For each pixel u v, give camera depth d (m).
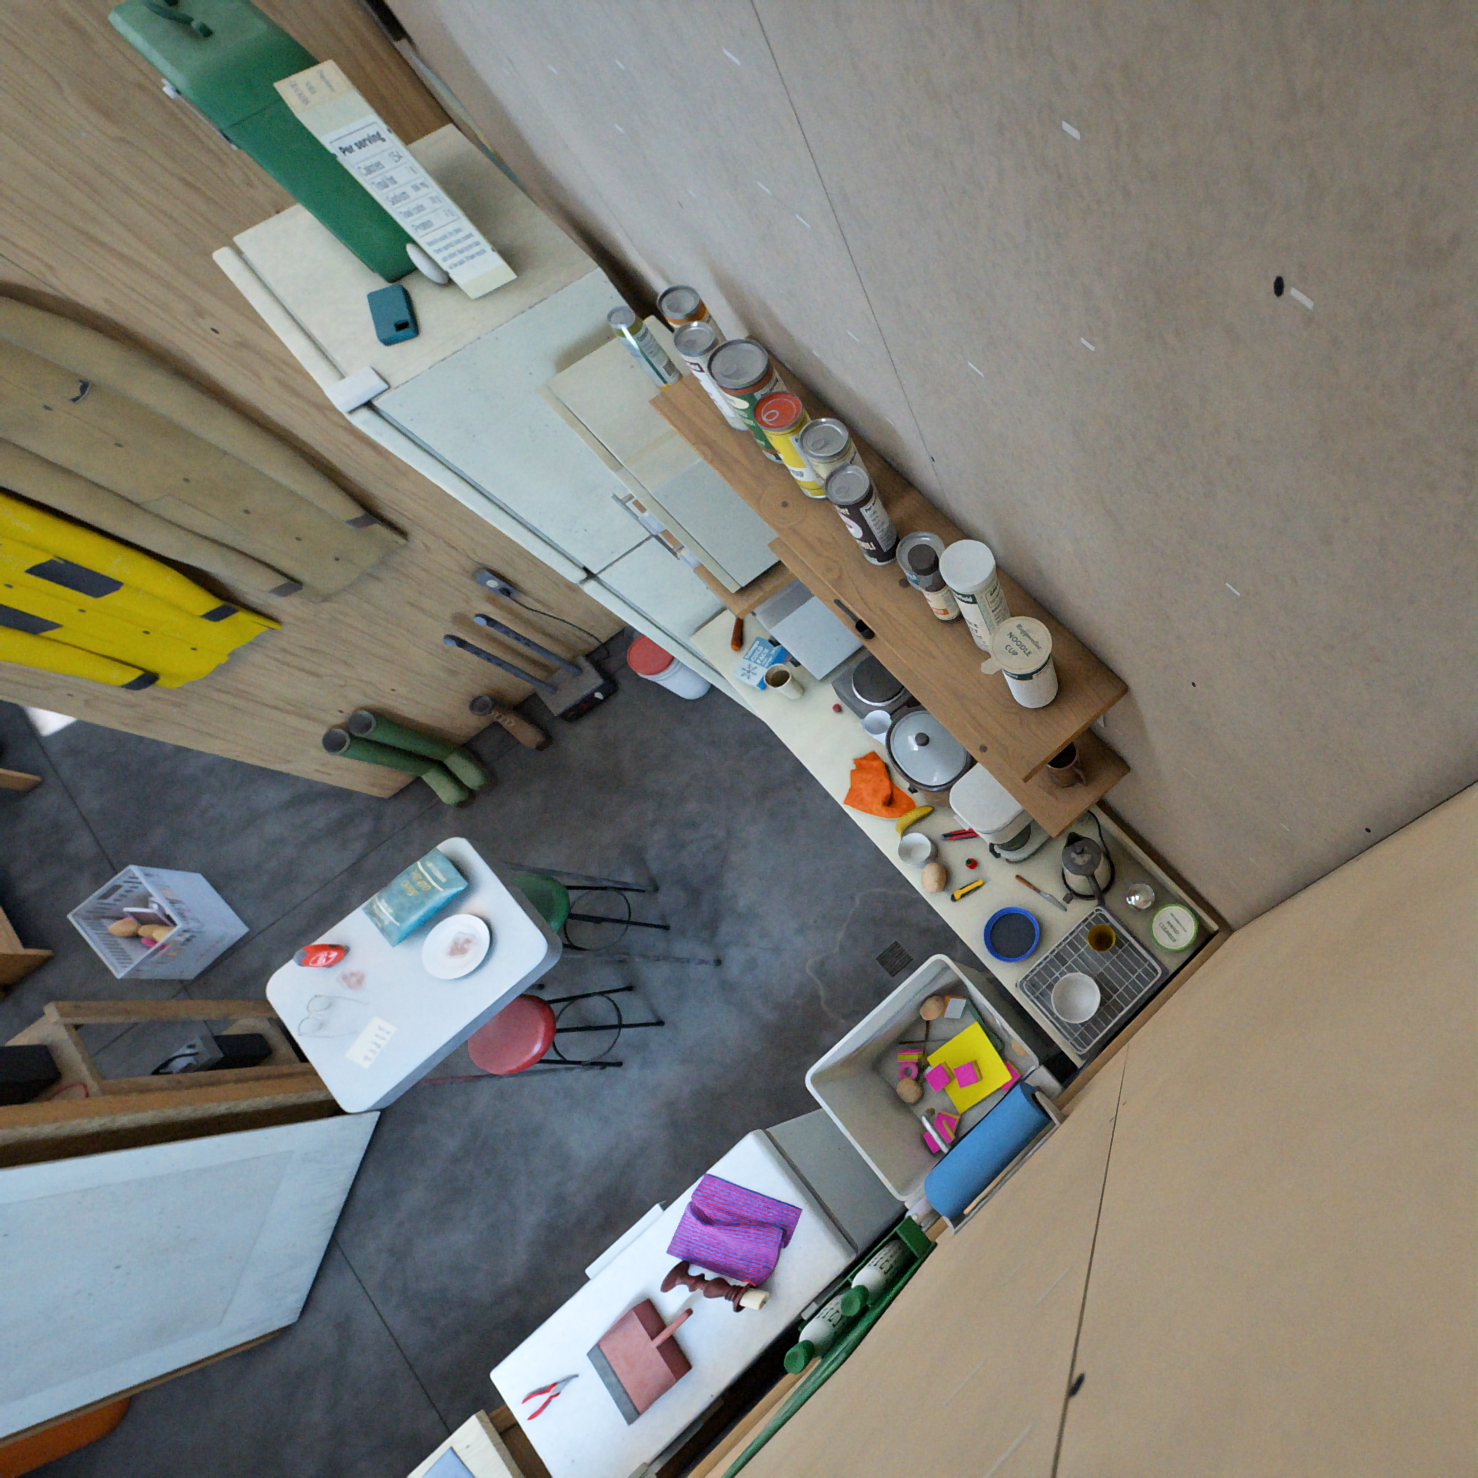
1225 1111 0.272
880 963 2.414
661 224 0.891
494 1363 2.079
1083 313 0.385
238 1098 1.960
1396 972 0.233
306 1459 2.012
